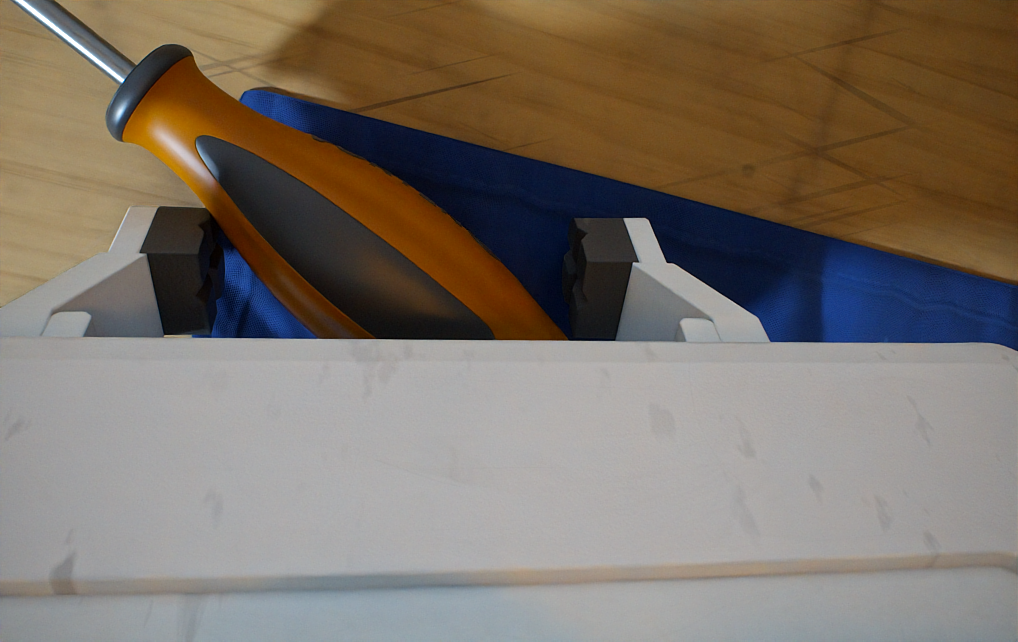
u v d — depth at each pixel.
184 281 0.142
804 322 0.186
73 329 0.119
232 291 0.167
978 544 0.095
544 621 0.086
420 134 0.166
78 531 0.085
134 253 0.137
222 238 0.165
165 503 0.089
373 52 0.162
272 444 0.097
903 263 0.186
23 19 0.152
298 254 0.136
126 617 0.081
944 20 0.176
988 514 0.099
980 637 0.089
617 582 0.090
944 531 0.096
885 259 0.185
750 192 0.178
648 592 0.089
